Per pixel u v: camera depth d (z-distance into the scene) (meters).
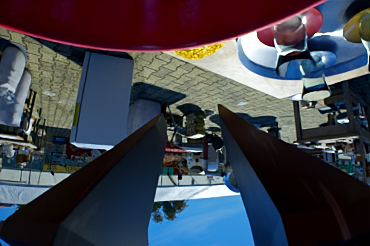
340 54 0.378
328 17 0.283
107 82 1.718
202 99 2.943
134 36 0.153
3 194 6.155
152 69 2.067
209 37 0.141
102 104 1.662
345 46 0.350
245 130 0.067
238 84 2.374
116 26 0.152
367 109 2.359
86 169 0.063
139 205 0.076
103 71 1.725
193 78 2.249
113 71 1.759
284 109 3.307
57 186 0.056
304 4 0.103
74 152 7.615
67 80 2.357
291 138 6.426
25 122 2.330
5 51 1.511
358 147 1.780
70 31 0.142
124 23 0.153
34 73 2.146
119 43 0.152
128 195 0.069
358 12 0.259
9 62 1.520
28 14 0.125
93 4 0.147
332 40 0.337
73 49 1.697
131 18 0.153
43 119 4.610
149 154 0.086
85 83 1.645
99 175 0.058
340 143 1.888
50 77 2.263
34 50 1.678
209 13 0.142
